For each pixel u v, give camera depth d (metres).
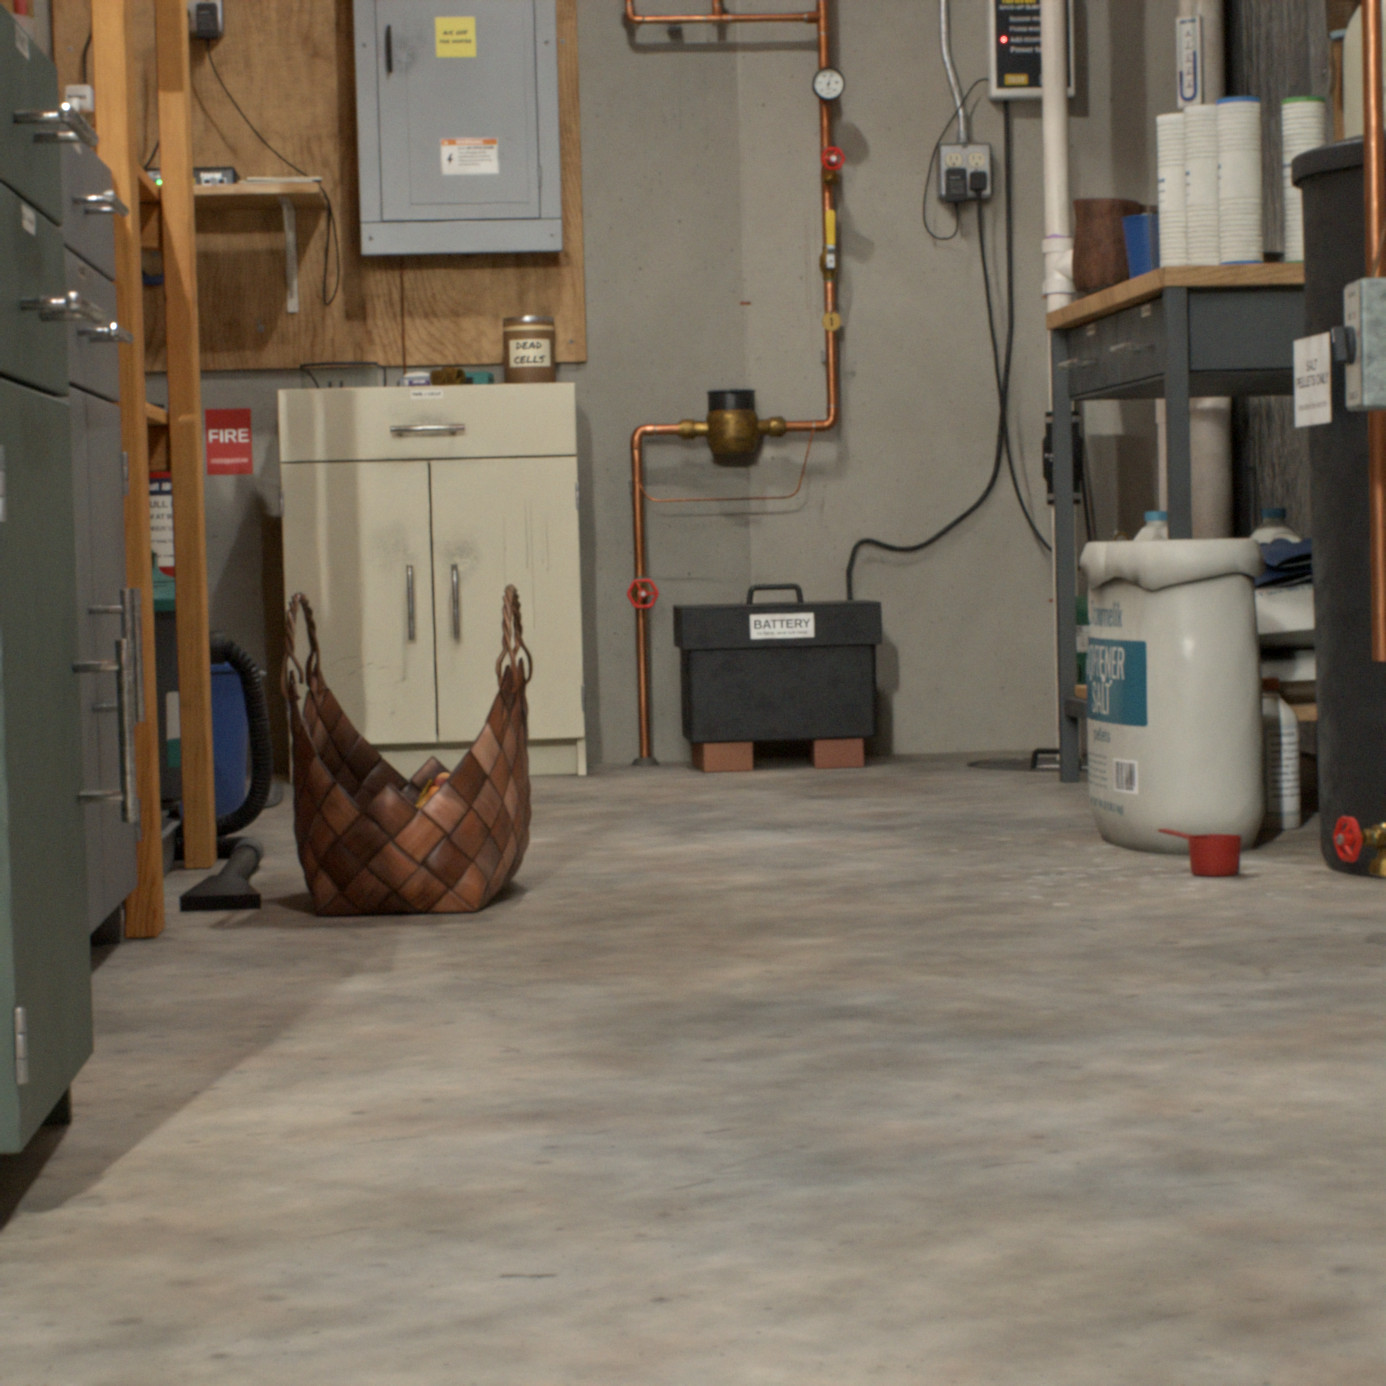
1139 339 4.720
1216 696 4.067
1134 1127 2.243
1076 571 5.896
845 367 6.097
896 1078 2.473
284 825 4.911
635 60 6.037
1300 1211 1.954
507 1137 2.270
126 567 3.484
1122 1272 1.807
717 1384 1.591
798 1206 2.009
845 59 6.068
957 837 4.421
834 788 5.342
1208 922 3.395
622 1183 2.096
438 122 5.872
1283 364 4.476
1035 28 6.038
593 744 6.094
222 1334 1.720
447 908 3.657
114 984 3.139
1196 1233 1.901
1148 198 6.127
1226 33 6.114
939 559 6.129
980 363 6.117
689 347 6.071
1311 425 3.857
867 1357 1.635
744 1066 2.549
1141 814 4.122
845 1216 1.976
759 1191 2.059
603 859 4.248
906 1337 1.674
